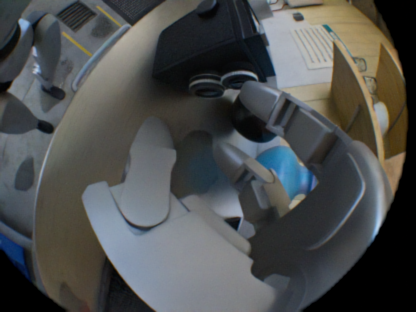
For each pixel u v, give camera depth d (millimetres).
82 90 109
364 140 130
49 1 437
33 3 311
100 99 123
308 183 214
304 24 626
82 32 754
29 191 409
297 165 251
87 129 112
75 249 69
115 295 60
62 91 669
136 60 156
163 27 192
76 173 98
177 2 224
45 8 436
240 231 388
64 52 670
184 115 213
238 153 106
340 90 281
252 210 70
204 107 255
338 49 212
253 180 88
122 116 141
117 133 135
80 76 277
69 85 723
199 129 239
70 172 93
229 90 349
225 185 302
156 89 177
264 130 256
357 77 146
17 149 401
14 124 152
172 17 209
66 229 73
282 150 275
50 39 204
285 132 71
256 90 83
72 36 697
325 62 439
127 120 145
